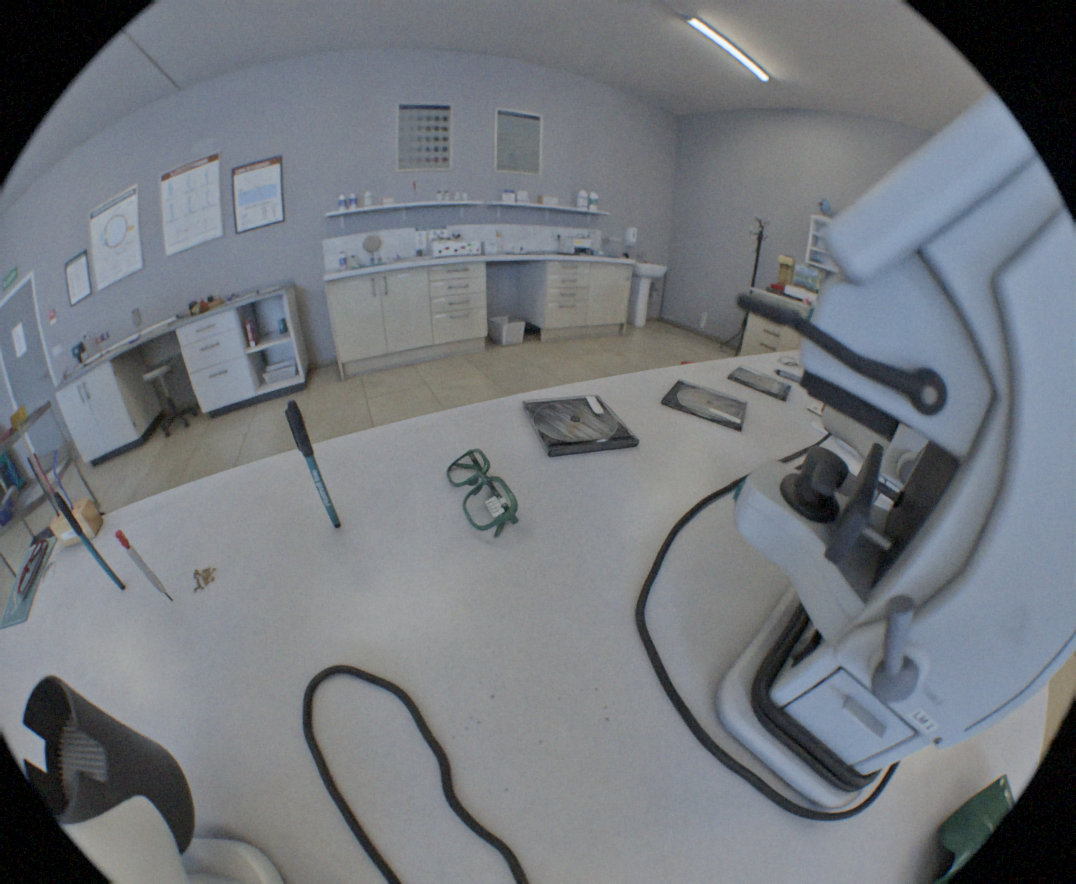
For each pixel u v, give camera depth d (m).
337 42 1.142
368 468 0.401
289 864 0.076
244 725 0.148
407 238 2.697
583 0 0.954
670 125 2.988
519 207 3.000
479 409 0.528
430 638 0.233
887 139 1.066
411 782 0.146
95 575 0.195
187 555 0.260
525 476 0.396
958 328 0.054
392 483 0.379
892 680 0.074
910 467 0.197
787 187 2.335
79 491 1.247
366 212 2.392
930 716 0.058
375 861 0.094
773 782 0.128
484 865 0.105
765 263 2.999
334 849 0.097
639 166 3.220
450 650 0.226
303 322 2.640
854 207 0.060
